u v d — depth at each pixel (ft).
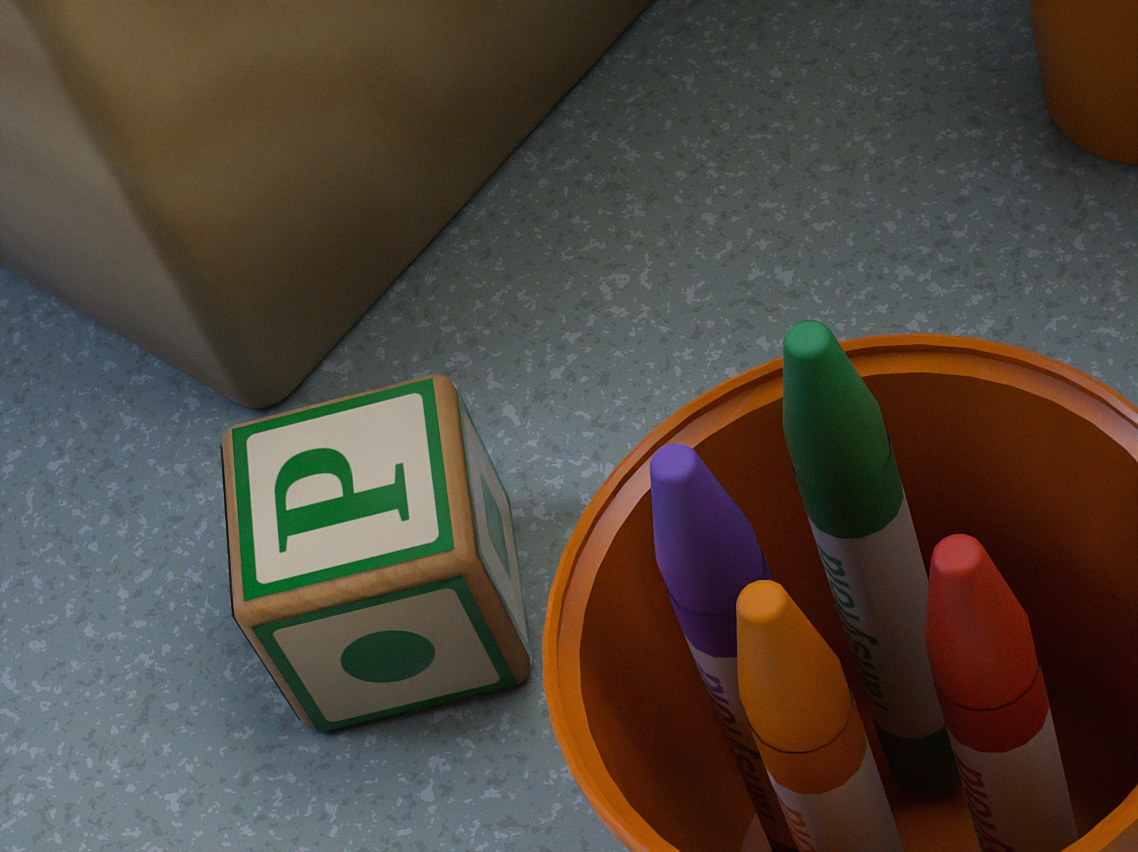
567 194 1.492
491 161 1.498
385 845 1.292
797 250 1.433
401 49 1.403
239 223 1.365
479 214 1.499
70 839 1.336
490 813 1.288
